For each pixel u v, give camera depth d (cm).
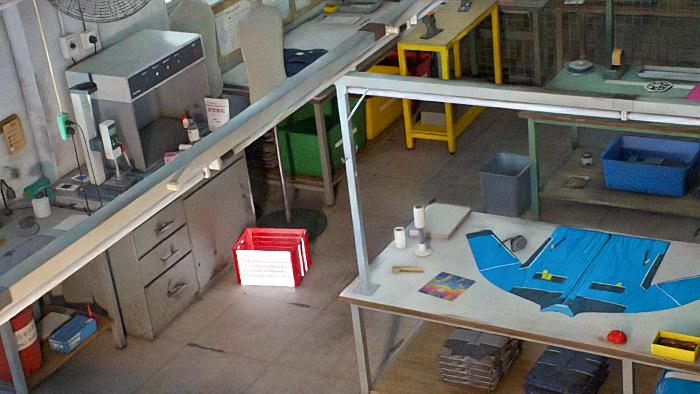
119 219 312.5
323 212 807.3
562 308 539.1
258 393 630.2
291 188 846.0
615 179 737.6
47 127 682.7
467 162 851.6
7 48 666.8
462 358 581.0
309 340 669.4
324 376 637.0
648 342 509.5
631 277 555.7
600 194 737.7
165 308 693.0
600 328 522.4
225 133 350.6
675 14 855.8
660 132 691.5
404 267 584.0
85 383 657.6
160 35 721.7
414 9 440.9
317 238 775.3
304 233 731.8
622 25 1063.6
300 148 817.6
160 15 774.4
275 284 726.8
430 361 609.9
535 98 482.2
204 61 722.5
